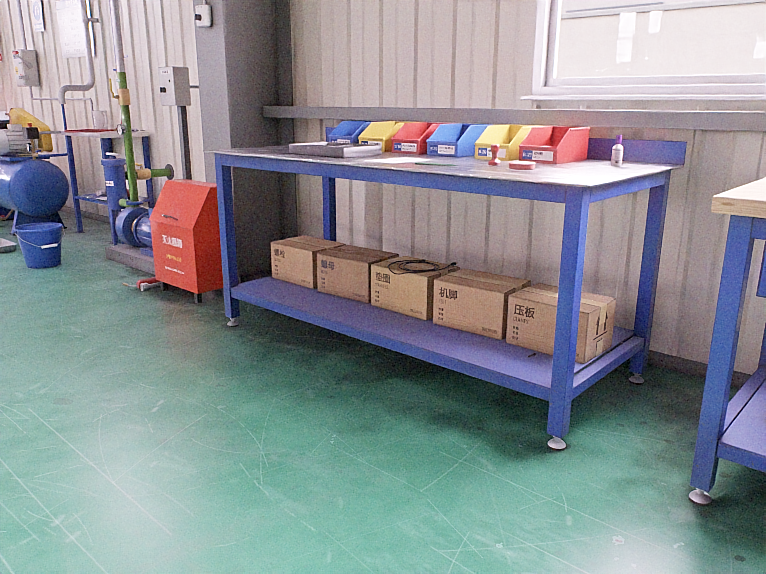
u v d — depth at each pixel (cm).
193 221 328.7
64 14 537.4
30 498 173.7
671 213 248.2
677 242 248.9
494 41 281.6
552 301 220.2
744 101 222.8
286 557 151.6
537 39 267.0
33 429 210.1
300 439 204.5
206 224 333.0
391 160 237.1
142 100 487.1
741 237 151.9
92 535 159.1
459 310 242.9
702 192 239.3
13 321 312.5
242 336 293.7
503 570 147.7
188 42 433.4
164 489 178.0
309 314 265.0
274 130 379.7
